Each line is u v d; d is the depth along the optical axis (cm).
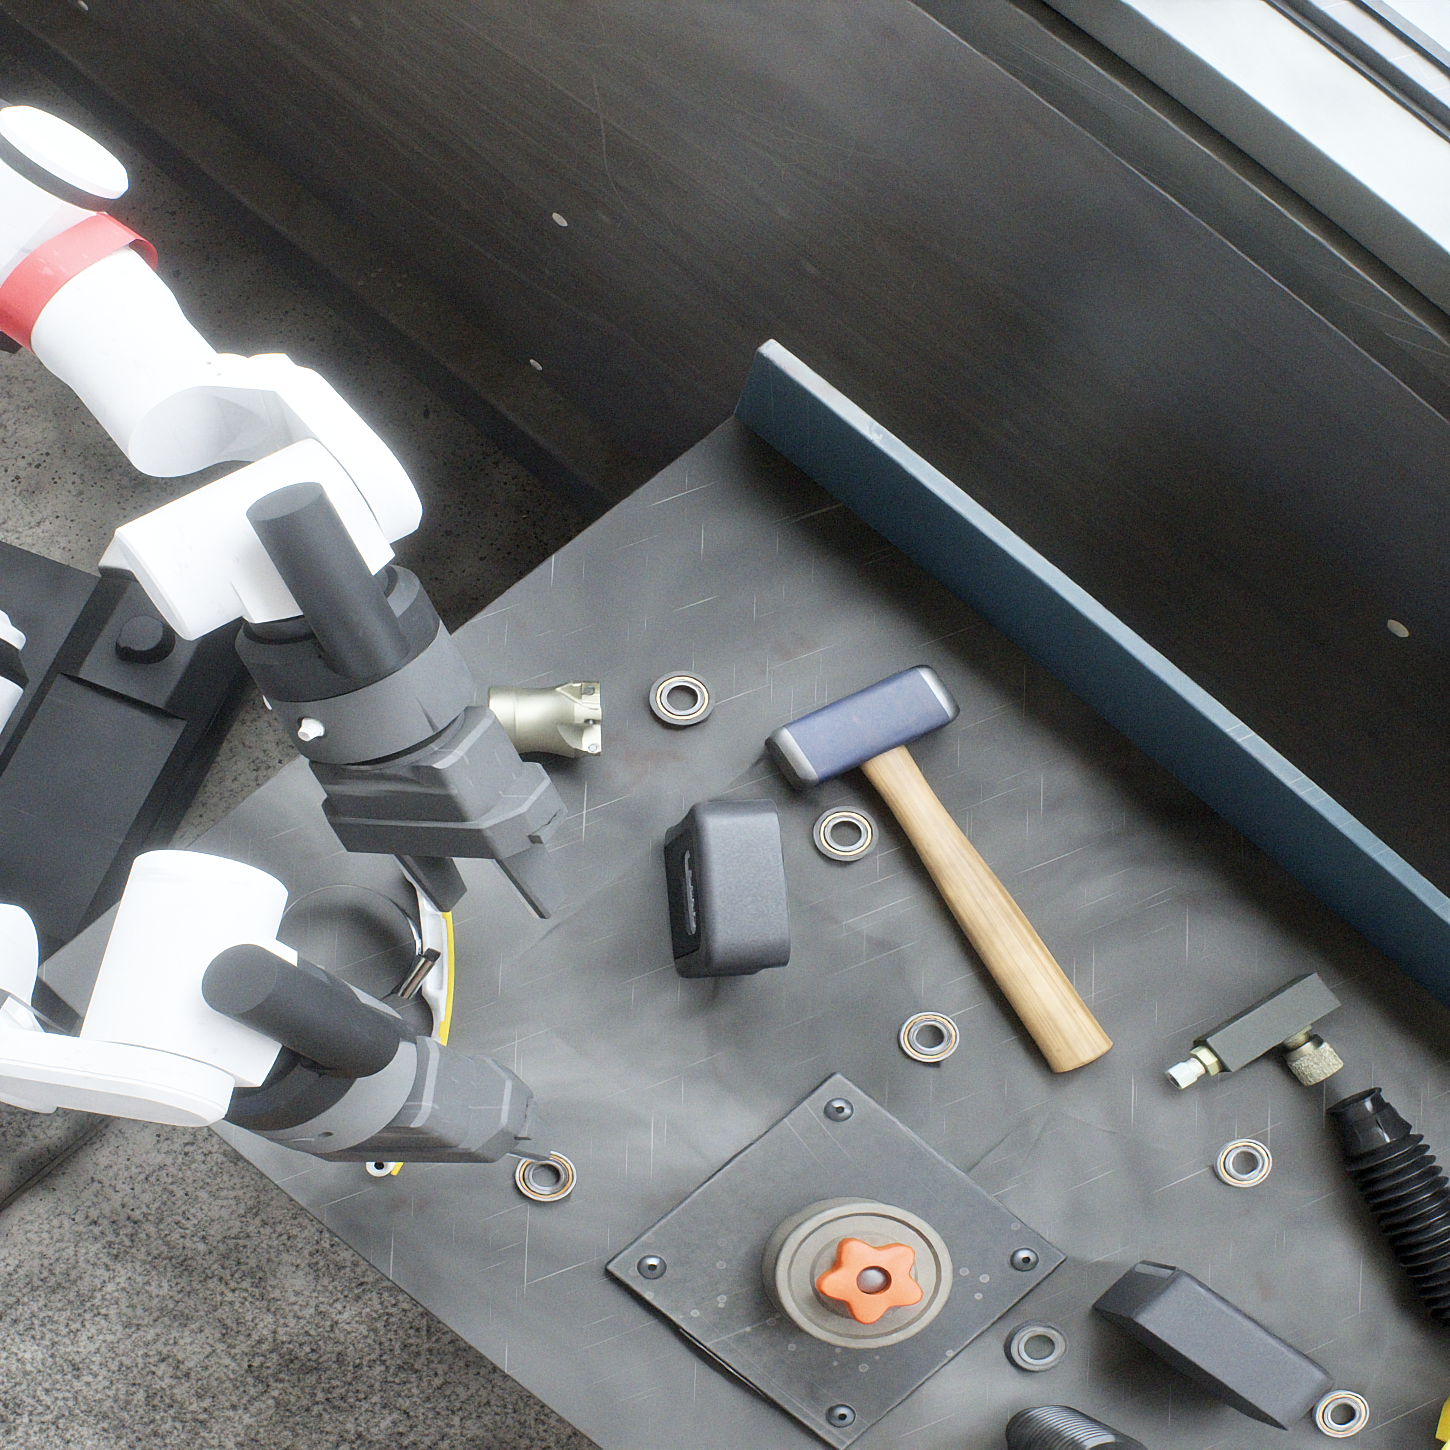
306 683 100.6
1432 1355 122.5
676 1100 121.6
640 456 208.6
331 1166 119.0
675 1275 118.4
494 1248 119.0
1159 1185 123.1
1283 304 107.3
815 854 125.3
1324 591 130.7
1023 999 122.1
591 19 134.7
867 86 118.1
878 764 123.8
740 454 129.7
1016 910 123.2
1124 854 127.0
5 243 105.3
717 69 128.9
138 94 212.8
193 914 91.0
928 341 141.4
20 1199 202.0
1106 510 143.9
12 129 103.3
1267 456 121.9
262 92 195.0
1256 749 116.5
